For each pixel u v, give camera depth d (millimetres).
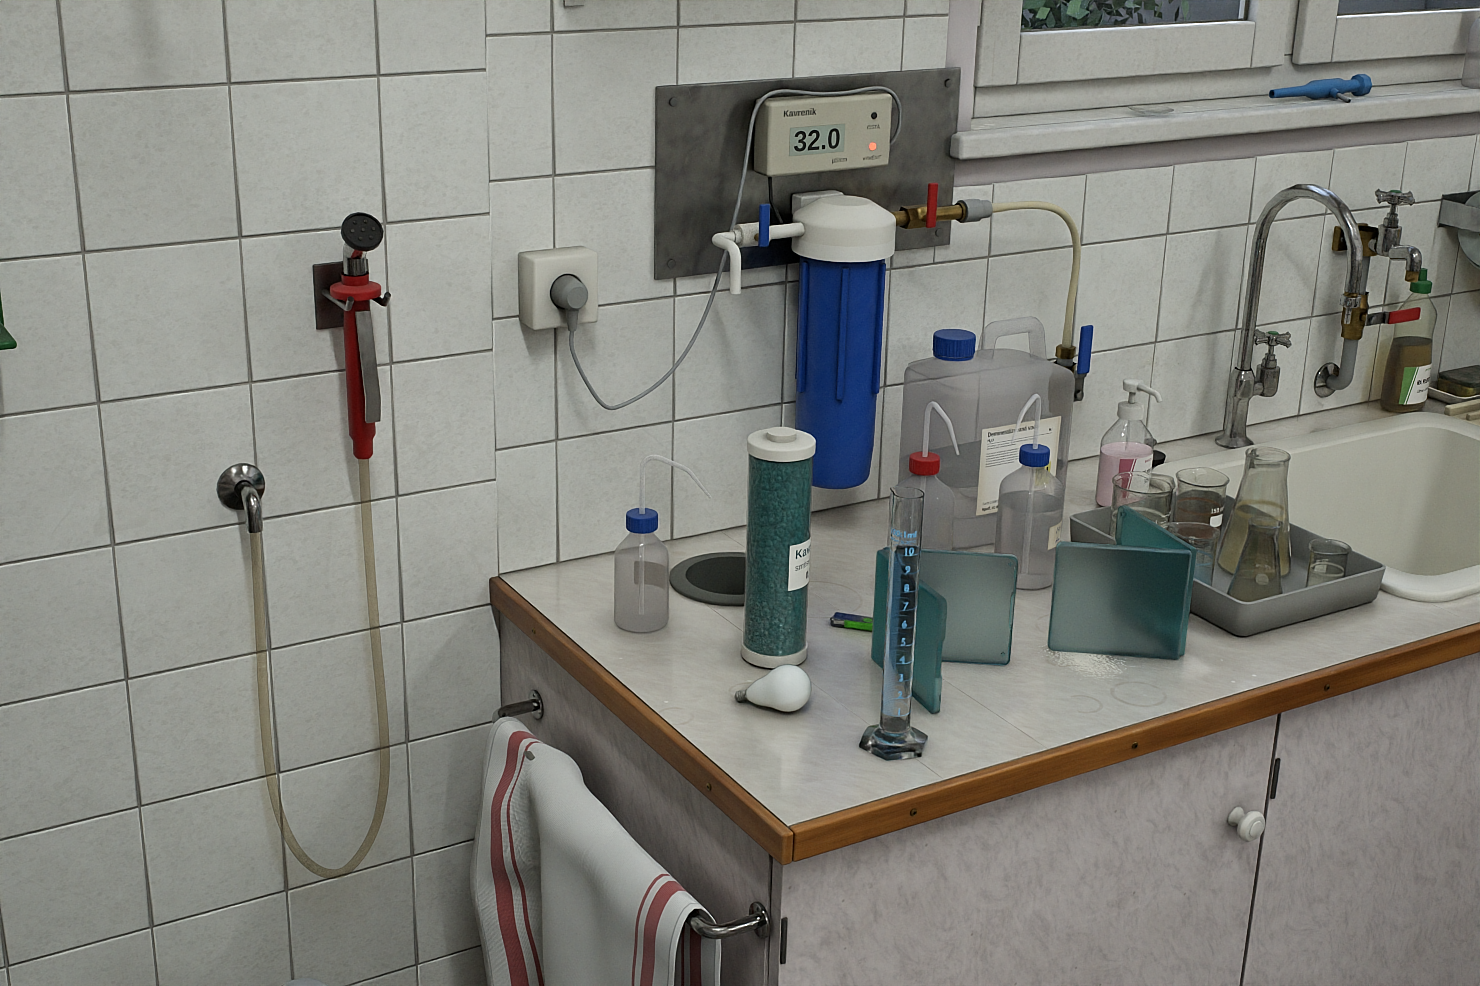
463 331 2039
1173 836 1963
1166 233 2541
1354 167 2690
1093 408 2571
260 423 1951
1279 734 2002
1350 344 2744
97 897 2026
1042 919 1895
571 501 2180
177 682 1995
